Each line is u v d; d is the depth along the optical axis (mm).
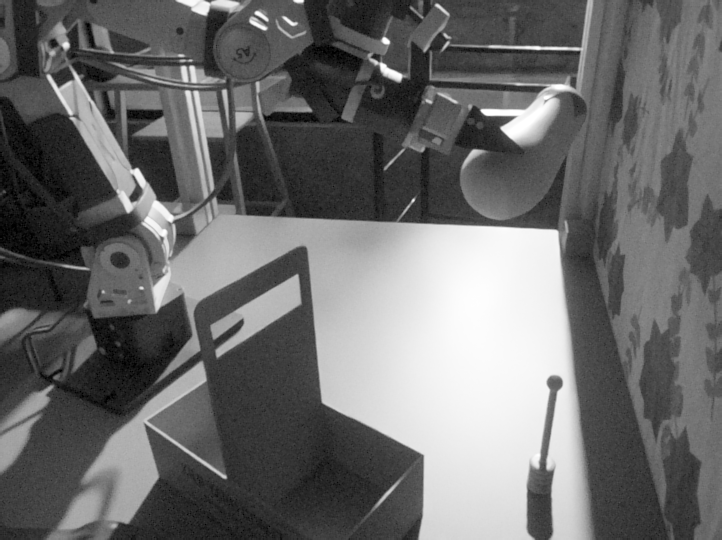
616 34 718
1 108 2249
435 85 1549
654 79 571
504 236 882
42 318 2141
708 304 403
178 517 482
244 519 442
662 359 493
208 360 383
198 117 894
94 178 546
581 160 798
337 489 498
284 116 2536
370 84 486
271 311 733
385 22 516
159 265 595
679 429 443
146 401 601
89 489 509
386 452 472
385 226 925
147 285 595
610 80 744
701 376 407
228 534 467
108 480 516
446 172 2460
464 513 476
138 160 2683
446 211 2544
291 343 444
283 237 904
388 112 533
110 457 539
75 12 481
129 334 609
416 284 775
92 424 576
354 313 723
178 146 894
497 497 488
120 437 560
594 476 503
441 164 2447
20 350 1981
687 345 438
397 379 617
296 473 498
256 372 423
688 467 421
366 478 505
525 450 529
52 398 610
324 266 824
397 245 870
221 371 395
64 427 573
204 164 929
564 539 453
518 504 481
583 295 740
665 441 473
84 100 556
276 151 2546
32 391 620
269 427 452
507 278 780
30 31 474
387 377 620
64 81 555
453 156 2422
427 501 487
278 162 2569
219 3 505
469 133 505
